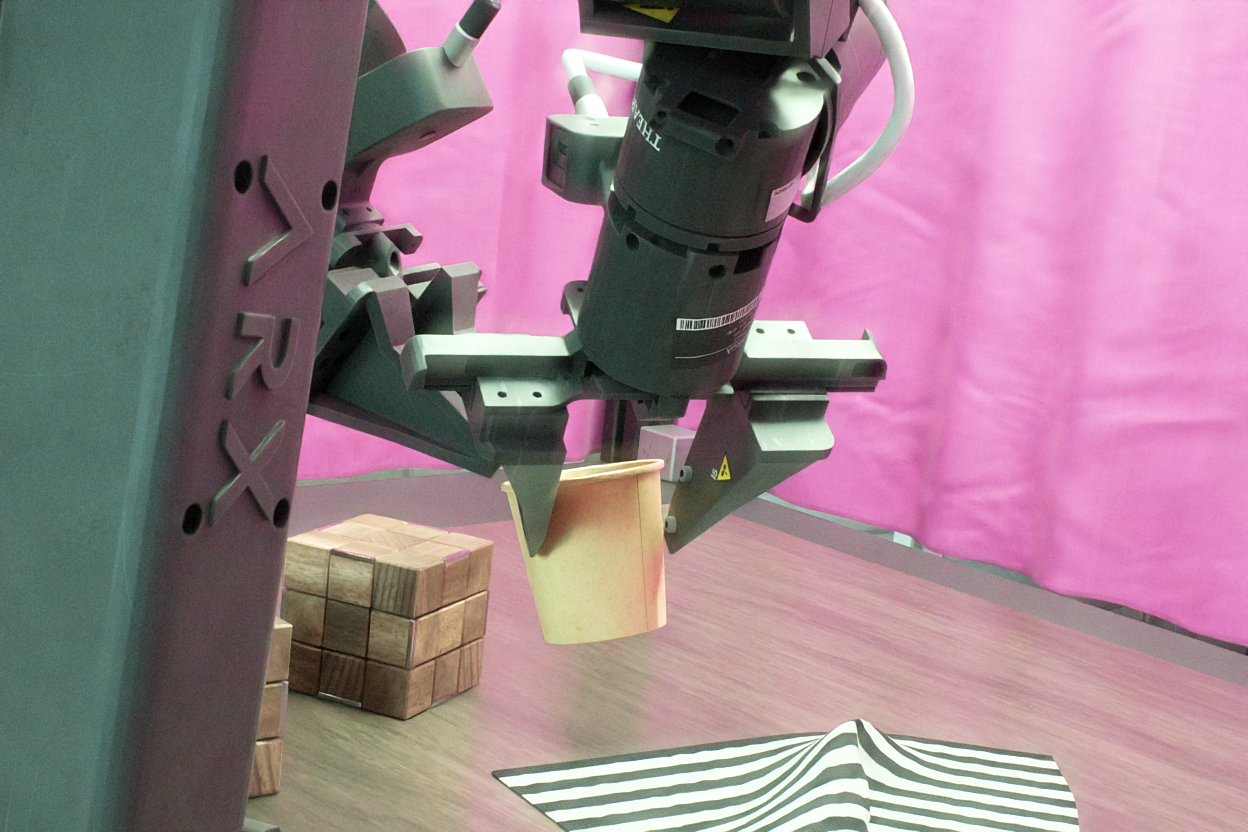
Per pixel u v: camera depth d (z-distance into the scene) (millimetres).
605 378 696
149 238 352
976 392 1420
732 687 1094
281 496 387
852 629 1229
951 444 1434
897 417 1491
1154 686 1179
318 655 1003
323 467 1470
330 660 1001
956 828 923
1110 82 1331
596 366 706
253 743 393
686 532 754
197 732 373
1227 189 1282
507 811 889
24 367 361
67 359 358
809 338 738
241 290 362
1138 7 1310
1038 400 1398
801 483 1545
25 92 361
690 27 616
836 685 1117
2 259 363
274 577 389
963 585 1365
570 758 962
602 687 1070
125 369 354
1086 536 1361
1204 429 1302
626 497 754
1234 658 1260
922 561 1419
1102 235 1335
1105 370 1343
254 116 356
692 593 1270
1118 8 1325
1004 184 1396
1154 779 1021
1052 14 1371
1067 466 1361
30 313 361
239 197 356
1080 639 1262
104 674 355
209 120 350
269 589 388
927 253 1464
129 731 356
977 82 1417
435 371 681
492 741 973
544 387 686
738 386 722
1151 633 1296
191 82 349
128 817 358
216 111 350
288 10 361
